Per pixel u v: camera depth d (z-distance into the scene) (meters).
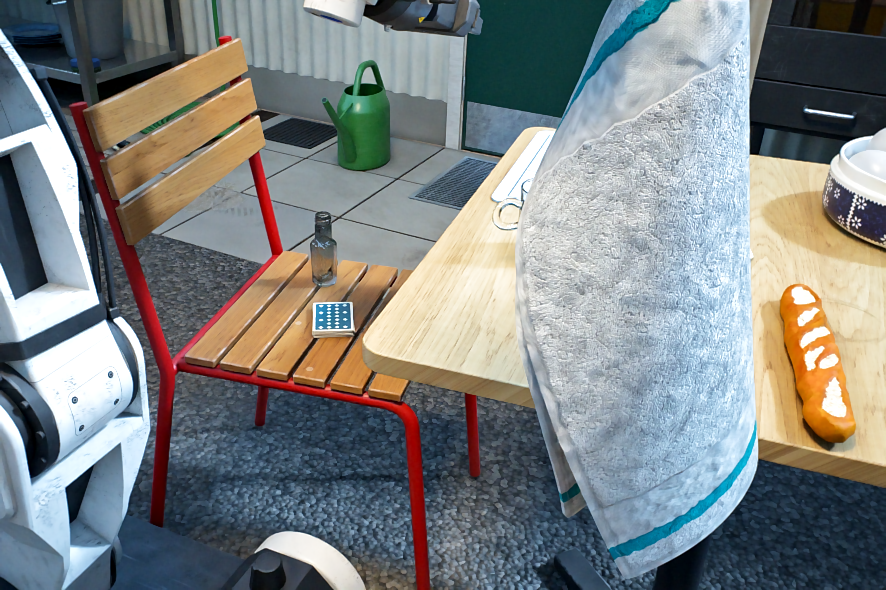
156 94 1.194
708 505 0.537
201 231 2.666
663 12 0.406
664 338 0.460
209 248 2.569
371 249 2.605
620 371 0.470
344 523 1.601
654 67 0.412
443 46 3.263
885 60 2.200
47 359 0.833
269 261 1.559
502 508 1.651
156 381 1.970
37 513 0.875
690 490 0.522
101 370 0.887
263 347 1.283
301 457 1.758
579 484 0.508
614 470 0.502
